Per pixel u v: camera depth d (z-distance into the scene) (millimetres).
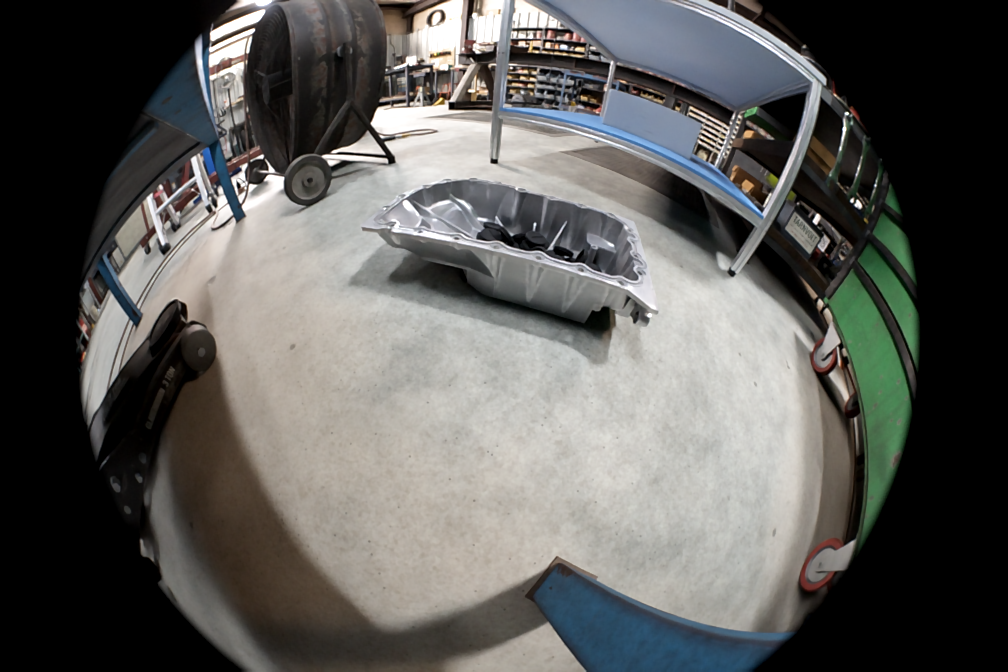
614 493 237
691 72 578
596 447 271
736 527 184
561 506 230
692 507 217
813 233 392
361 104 595
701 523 201
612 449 270
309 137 555
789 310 533
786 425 275
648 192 875
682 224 719
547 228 467
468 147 995
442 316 371
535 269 325
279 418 248
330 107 502
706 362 358
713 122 2142
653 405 307
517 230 492
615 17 345
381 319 359
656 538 199
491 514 222
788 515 161
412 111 2522
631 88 2500
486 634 134
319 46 270
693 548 181
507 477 247
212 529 117
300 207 603
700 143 2462
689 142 592
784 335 440
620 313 344
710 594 128
